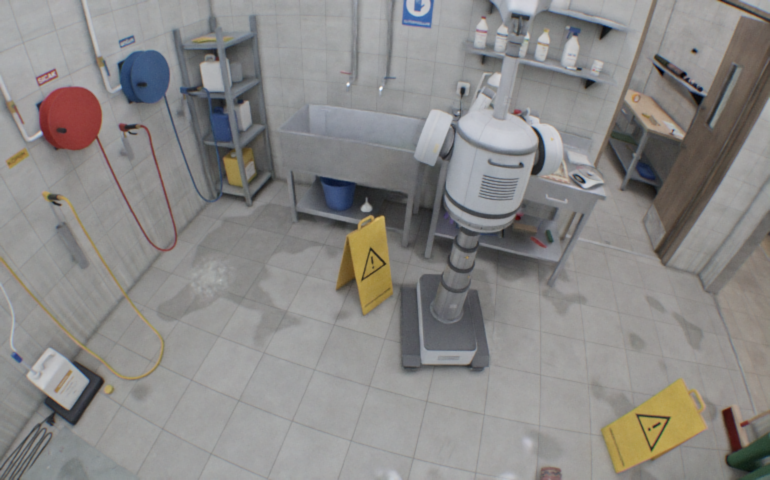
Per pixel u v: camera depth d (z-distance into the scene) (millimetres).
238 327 2188
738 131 1870
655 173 3578
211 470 1546
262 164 3324
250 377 1948
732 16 2264
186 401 1800
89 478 1380
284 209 3056
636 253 2833
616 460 1569
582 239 2933
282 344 2122
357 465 1631
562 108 2225
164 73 2014
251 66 2664
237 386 1900
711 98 2174
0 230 1309
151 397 1788
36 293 1574
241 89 2493
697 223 2371
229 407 1805
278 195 3199
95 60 1616
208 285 2417
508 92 1162
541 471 1557
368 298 2270
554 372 2022
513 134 1165
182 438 1645
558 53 1997
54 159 1547
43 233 1571
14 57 1158
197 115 2652
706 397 1814
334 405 1863
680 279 2616
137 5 1749
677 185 2620
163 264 2535
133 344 2022
